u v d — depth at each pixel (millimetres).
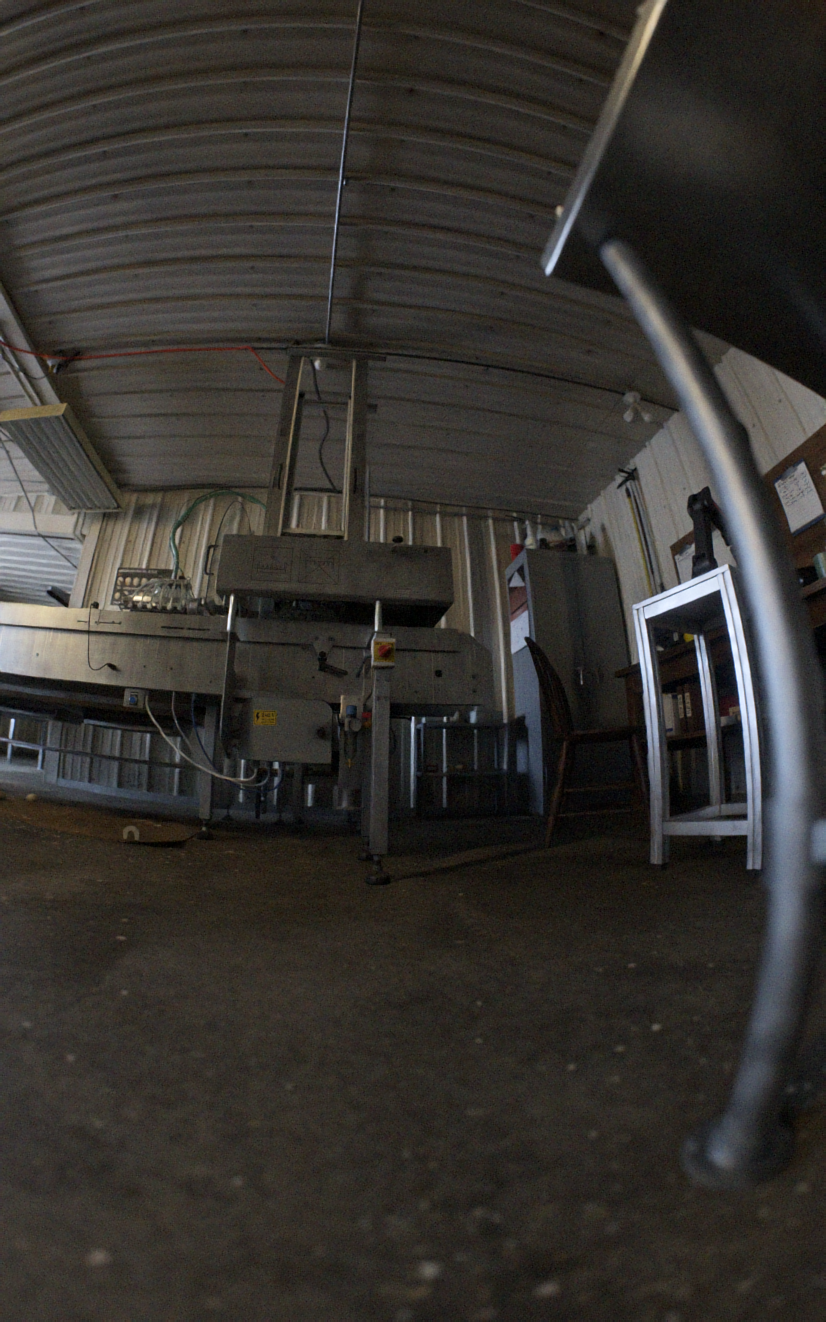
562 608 3074
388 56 851
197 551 3418
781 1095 101
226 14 639
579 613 3080
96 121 951
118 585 3245
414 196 1447
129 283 1786
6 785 2096
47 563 4067
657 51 141
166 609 2034
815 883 151
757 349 434
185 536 3449
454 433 2941
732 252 318
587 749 2764
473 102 1008
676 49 131
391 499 3698
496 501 3736
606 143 252
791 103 122
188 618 1547
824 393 457
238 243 1660
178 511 3513
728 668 1971
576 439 2904
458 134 1152
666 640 2034
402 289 1930
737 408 1930
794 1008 127
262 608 1627
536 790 2738
